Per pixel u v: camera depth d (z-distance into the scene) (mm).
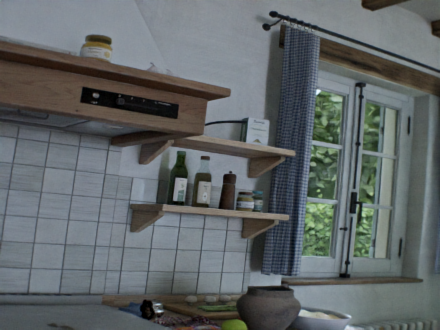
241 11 2343
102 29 1577
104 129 1804
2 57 1291
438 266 2821
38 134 1841
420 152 3015
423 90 2984
